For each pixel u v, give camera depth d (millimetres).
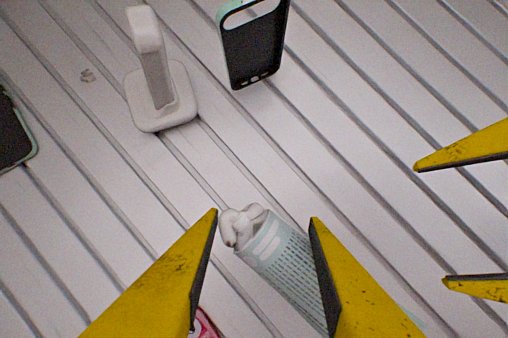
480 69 424
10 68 424
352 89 420
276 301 376
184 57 427
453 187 398
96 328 110
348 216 392
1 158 402
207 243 168
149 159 404
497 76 422
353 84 421
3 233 389
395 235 389
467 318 373
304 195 397
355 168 402
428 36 435
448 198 396
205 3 440
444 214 393
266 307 375
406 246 387
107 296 377
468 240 388
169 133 410
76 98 430
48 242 388
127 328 111
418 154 405
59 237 388
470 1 440
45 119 413
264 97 418
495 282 142
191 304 133
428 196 409
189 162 404
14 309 376
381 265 383
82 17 437
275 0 441
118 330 109
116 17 437
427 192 409
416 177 403
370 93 419
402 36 432
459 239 388
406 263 383
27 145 404
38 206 395
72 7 439
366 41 431
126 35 434
